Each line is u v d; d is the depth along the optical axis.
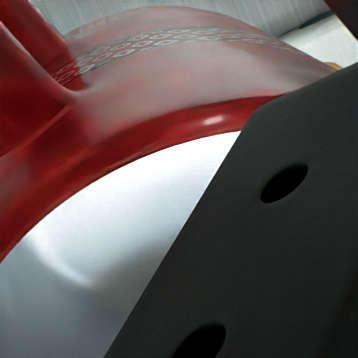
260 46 0.112
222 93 0.080
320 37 0.335
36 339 0.146
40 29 0.136
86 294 0.181
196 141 0.174
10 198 0.079
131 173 0.174
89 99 0.093
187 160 0.175
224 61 0.096
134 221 0.179
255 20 0.368
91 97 0.094
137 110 0.081
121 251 0.181
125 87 0.093
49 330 0.154
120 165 0.078
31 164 0.084
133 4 0.390
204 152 0.175
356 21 0.077
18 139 0.090
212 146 0.175
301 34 0.341
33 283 0.165
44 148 0.086
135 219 0.178
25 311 0.150
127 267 0.182
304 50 0.340
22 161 0.088
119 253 0.181
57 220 0.176
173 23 0.134
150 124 0.077
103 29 0.142
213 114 0.077
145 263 0.183
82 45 0.135
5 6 0.130
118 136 0.077
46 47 0.136
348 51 0.333
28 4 0.135
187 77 0.090
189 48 0.108
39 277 0.171
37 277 0.170
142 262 0.183
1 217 0.078
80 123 0.087
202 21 0.137
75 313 0.170
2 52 0.087
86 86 0.102
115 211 0.177
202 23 0.134
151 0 0.385
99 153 0.077
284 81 0.084
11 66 0.087
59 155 0.080
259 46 0.111
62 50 0.137
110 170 0.078
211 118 0.077
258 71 0.090
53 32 0.138
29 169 0.083
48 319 0.158
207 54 0.102
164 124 0.077
